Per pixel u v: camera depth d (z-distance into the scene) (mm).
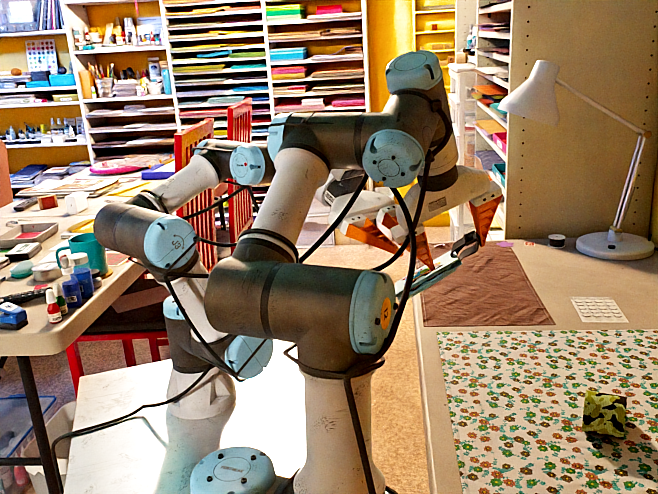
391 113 678
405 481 1903
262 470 666
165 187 1006
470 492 776
